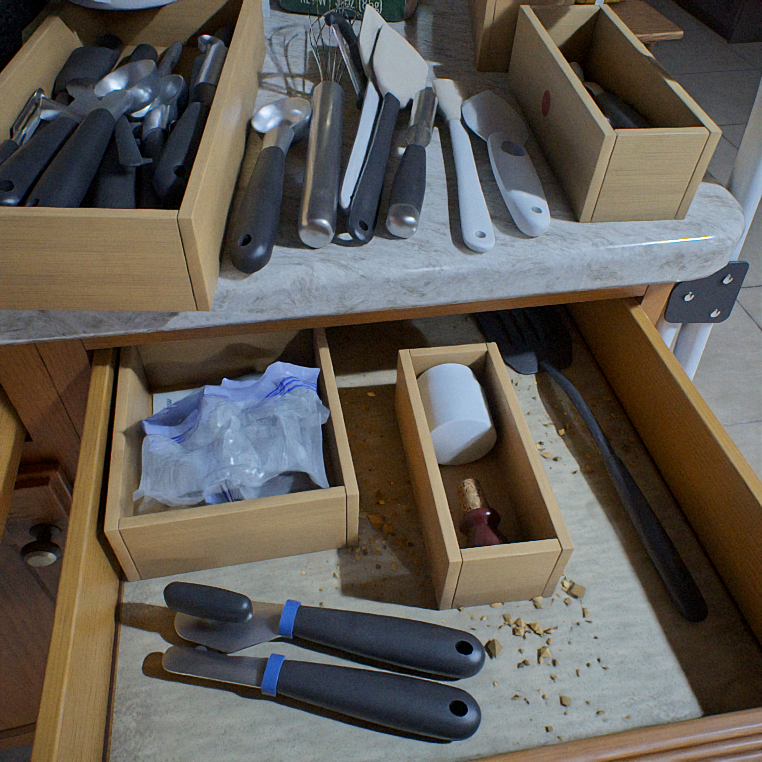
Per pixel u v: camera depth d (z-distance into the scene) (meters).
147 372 0.541
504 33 0.614
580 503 0.494
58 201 0.376
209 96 0.498
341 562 0.456
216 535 0.422
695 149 0.436
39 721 0.318
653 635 0.429
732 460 0.435
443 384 0.493
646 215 0.470
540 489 0.425
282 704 0.394
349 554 0.460
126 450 0.443
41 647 0.751
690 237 0.465
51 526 0.587
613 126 0.481
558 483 0.506
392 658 0.399
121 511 0.411
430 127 0.525
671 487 0.503
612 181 0.447
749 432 1.542
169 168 0.395
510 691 0.402
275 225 0.430
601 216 0.467
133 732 0.382
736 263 0.553
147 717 0.387
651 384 0.514
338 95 0.530
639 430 0.539
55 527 0.589
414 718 0.373
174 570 0.442
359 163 0.487
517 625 0.430
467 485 0.466
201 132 0.433
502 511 0.481
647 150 0.433
